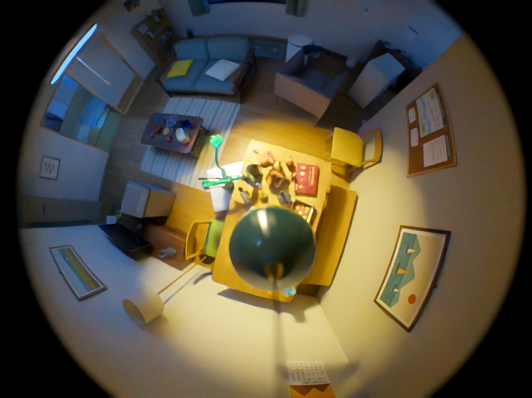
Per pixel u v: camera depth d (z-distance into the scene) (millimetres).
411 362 293
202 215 2131
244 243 529
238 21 1925
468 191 404
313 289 2080
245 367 658
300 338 1086
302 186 1415
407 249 807
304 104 1808
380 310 816
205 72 1837
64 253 562
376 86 1634
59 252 501
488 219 238
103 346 251
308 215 1427
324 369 690
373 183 1524
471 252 309
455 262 398
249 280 546
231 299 1502
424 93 742
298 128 2212
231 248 570
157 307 751
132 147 2187
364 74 1630
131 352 373
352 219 1799
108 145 2192
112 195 2133
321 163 1462
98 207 2008
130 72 1758
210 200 2144
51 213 791
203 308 1188
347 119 2231
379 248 1145
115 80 1517
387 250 1035
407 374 244
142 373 278
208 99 2236
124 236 1382
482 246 244
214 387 418
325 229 1715
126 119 2224
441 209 605
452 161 535
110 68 1231
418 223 788
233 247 562
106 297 639
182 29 2010
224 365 629
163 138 1771
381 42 1480
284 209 593
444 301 360
